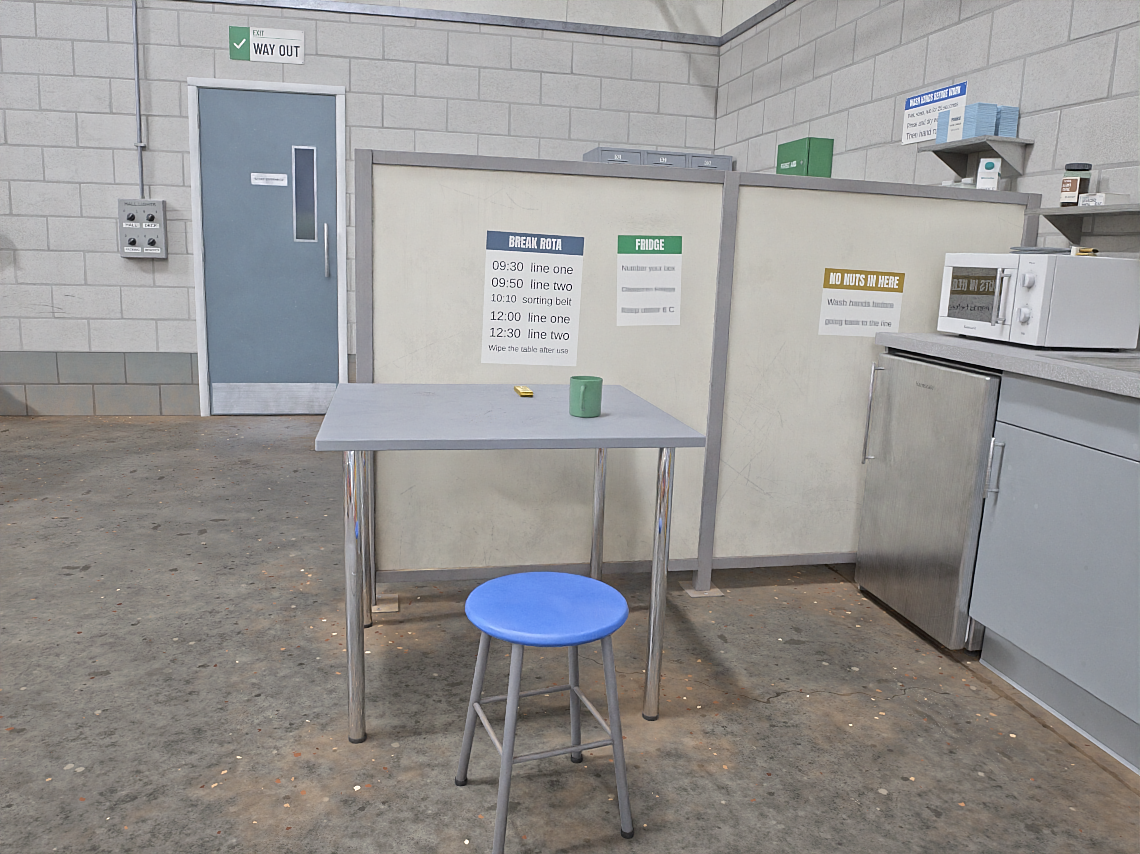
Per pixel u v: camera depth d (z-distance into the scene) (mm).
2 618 2461
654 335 2691
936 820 1718
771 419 2834
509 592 1663
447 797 1745
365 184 2410
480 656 1707
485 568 2721
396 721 2023
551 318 2612
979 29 3163
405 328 2528
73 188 5093
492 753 1909
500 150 5571
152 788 1723
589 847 1610
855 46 4038
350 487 1804
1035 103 2886
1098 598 1935
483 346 2586
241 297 5423
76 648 2304
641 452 2762
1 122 4937
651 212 2611
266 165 5297
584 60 5565
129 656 2276
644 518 2811
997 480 2275
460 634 2504
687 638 2534
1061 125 2772
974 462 2310
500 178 2497
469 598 1630
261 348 5512
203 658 2287
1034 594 2137
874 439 2801
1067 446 2030
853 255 2777
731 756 1930
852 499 2960
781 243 2717
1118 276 2351
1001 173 3062
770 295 2745
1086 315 2354
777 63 4876
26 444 4570
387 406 2113
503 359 2607
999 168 2969
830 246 2754
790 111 4722
